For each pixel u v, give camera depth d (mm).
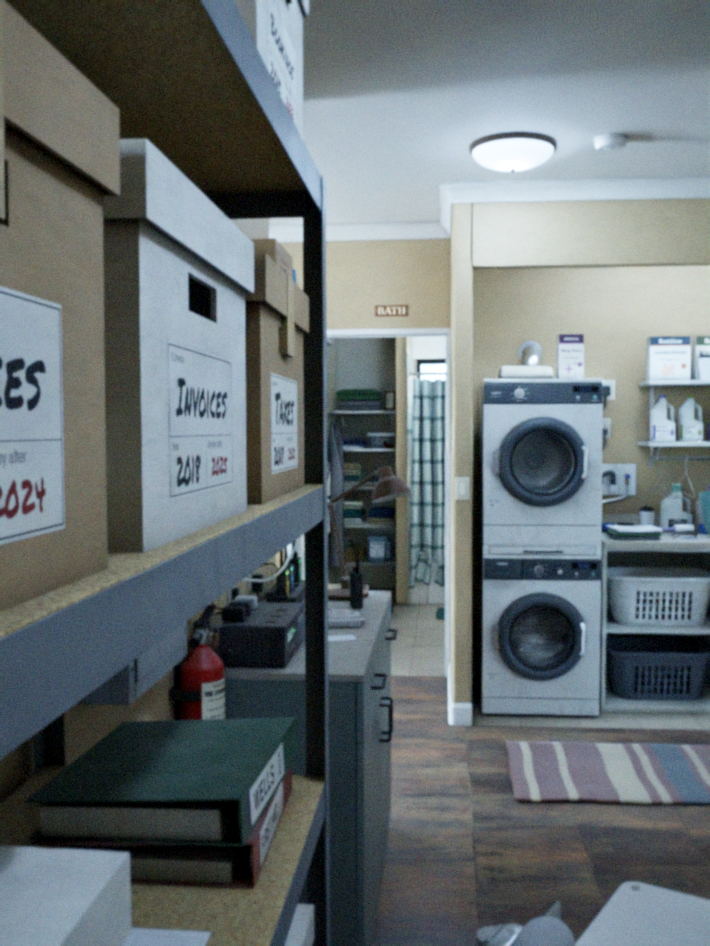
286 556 3135
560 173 4311
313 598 1375
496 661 4761
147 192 586
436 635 6669
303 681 2249
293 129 1066
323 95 3292
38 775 1383
